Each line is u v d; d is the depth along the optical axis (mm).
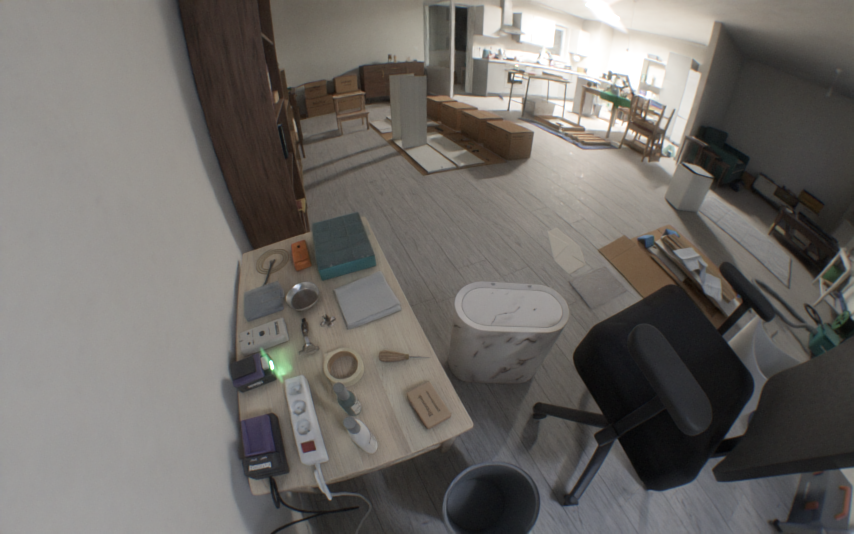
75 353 168
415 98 2465
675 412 291
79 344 178
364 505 718
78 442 126
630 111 2960
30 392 91
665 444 369
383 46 4350
